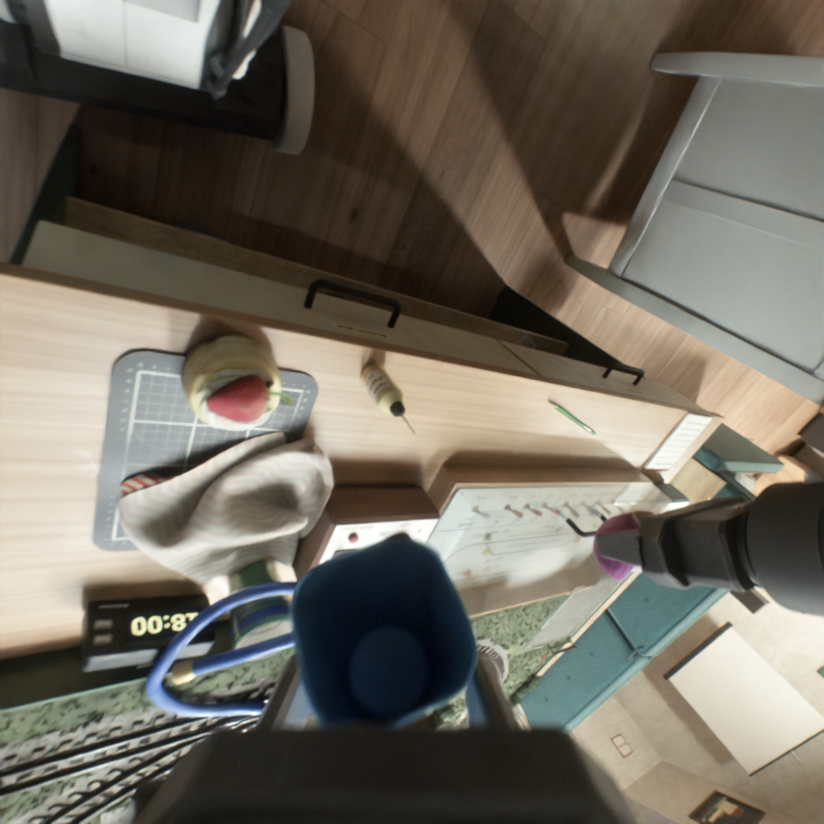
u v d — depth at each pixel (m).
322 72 0.960
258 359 0.375
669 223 1.270
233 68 0.371
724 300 1.167
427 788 0.099
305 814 0.094
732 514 0.329
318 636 0.201
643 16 1.192
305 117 0.828
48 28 0.343
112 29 0.342
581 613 1.256
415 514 0.572
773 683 4.191
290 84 0.788
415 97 1.068
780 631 4.386
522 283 1.565
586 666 2.391
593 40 1.172
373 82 1.012
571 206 1.460
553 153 1.317
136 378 0.372
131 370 0.367
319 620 0.203
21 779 0.554
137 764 0.648
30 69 0.641
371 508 0.546
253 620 0.512
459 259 1.393
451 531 0.676
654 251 1.314
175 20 0.328
